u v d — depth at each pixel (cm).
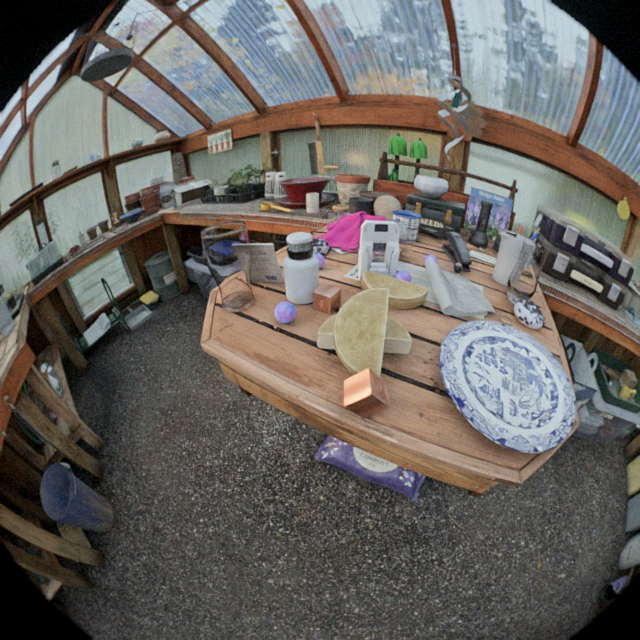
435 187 70.6
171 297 195.8
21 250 67.6
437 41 43.5
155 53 50.9
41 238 81.2
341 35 54.6
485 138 77.2
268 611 43.4
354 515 78.8
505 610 28.8
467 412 25.9
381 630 36.7
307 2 33.5
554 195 77.0
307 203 101.5
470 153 90.4
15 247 60.5
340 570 60.2
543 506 65.1
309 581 56.0
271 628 36.8
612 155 37.3
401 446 25.7
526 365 32.7
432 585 50.5
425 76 67.7
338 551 66.2
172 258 176.2
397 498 83.3
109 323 142.2
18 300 61.9
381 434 26.5
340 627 39.1
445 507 77.7
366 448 33.5
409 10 30.3
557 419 23.3
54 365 94.2
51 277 81.8
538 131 59.4
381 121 96.1
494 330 38.2
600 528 36.4
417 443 25.3
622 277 44.4
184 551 57.6
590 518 45.9
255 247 43.4
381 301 34.3
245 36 55.9
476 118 68.8
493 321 43.1
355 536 71.6
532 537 54.8
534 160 72.2
